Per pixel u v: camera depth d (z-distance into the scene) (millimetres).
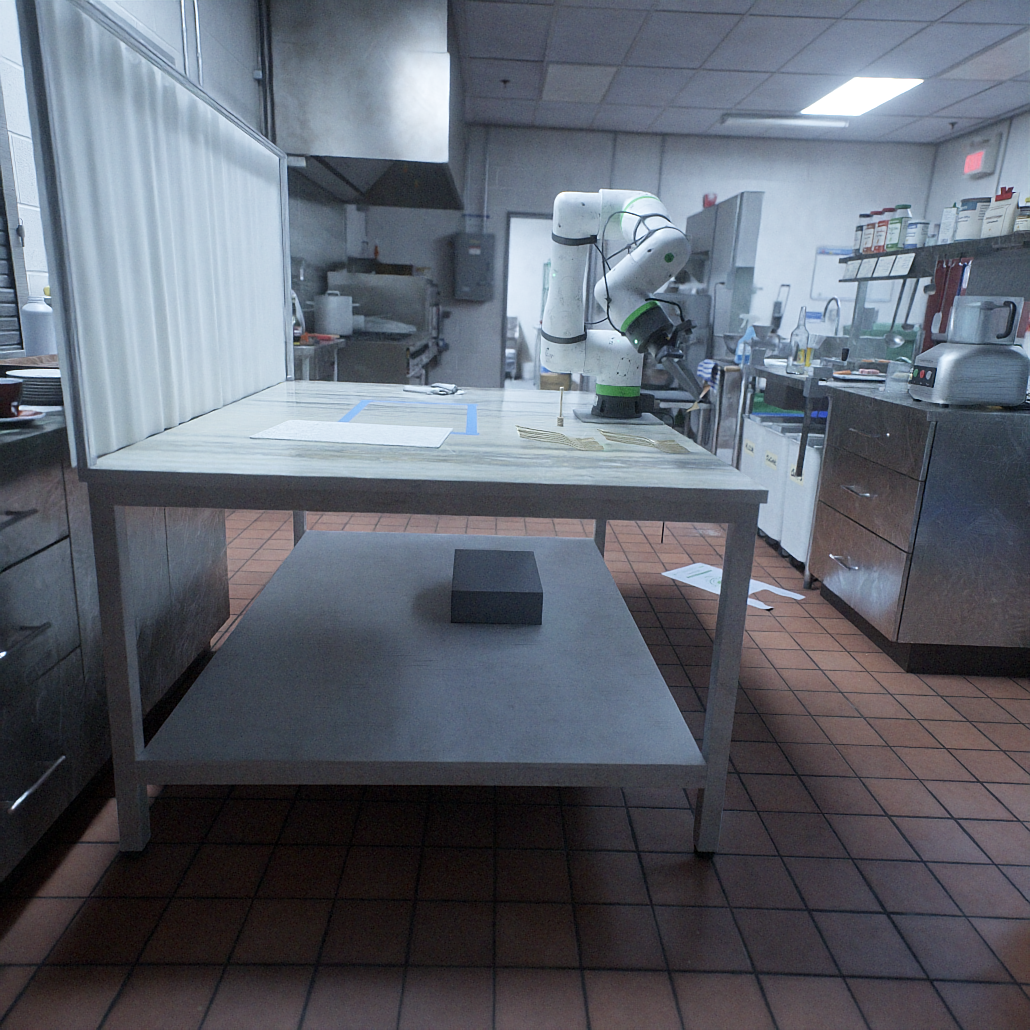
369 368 5398
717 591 3477
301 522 3240
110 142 1608
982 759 2249
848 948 1557
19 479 1472
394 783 1693
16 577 1474
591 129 8653
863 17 5199
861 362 3965
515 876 1700
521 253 12792
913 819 1964
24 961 1452
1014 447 2572
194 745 1709
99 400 1581
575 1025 1363
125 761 1649
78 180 1481
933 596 2699
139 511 1967
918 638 2738
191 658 2352
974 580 2687
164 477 1491
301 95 4919
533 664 2156
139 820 1685
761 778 2099
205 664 2596
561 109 7837
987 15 5122
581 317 2321
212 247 2236
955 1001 1455
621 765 1709
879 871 1775
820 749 2254
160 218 1864
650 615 3174
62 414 1710
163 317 1883
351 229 8063
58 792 1651
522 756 1717
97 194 1549
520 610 2409
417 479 1516
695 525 4543
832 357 4256
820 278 9124
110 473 1484
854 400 3036
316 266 6557
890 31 5440
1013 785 2133
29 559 1514
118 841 1762
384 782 1691
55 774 1636
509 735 1798
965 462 2582
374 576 2782
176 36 3674
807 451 3527
